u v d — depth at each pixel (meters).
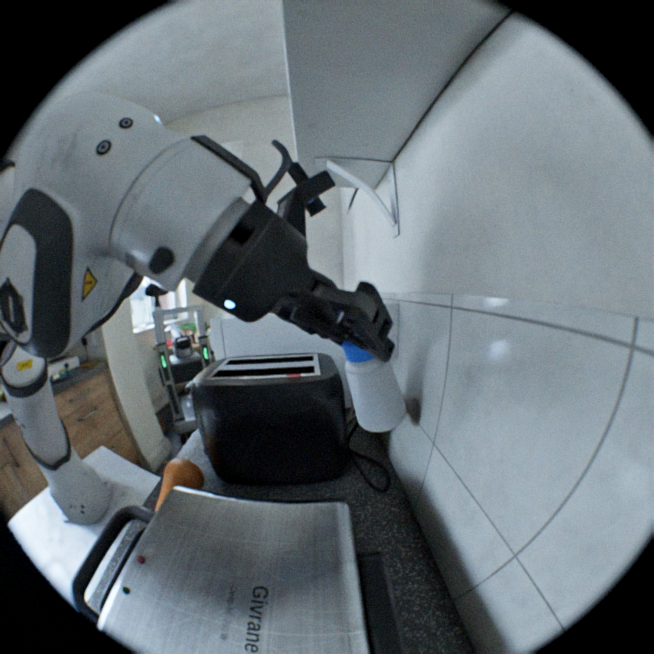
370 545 0.193
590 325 0.055
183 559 0.090
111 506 0.212
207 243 0.094
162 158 0.058
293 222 0.139
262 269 0.109
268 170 0.803
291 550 0.122
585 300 0.060
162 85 0.342
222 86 0.523
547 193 0.067
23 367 0.090
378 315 0.135
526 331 0.097
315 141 0.217
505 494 0.096
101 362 0.899
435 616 0.078
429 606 0.094
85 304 0.076
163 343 1.333
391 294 0.336
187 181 0.069
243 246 0.099
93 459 0.312
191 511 0.144
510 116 0.062
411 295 0.262
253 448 0.278
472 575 0.090
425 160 0.184
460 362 0.168
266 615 0.060
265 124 0.735
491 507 0.105
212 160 0.077
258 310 0.123
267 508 0.166
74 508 0.125
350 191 0.597
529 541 0.059
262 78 0.539
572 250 0.063
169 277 0.090
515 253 0.105
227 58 0.341
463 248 0.160
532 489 0.075
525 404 0.096
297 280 0.122
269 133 0.752
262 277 0.111
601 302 0.050
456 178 0.145
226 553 0.109
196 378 0.283
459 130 0.116
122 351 1.038
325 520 0.156
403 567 0.155
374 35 0.051
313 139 0.212
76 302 0.067
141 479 0.323
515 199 0.092
